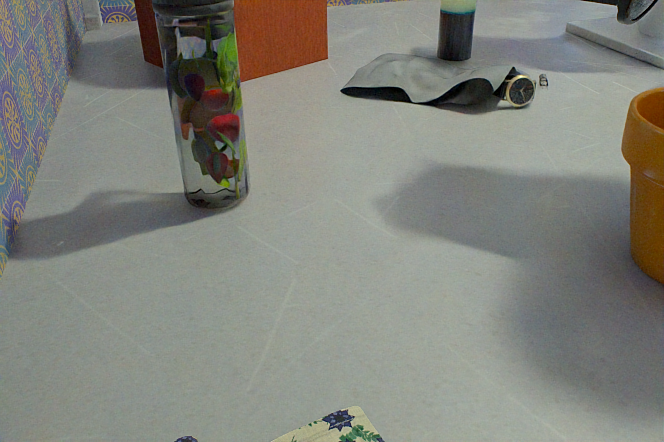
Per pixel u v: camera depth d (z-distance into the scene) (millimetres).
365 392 383
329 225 560
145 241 542
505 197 600
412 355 411
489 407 371
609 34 1071
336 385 389
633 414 364
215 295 472
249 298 468
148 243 539
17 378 399
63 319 450
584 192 606
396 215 573
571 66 969
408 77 902
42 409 376
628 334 425
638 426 357
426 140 725
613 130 741
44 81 774
